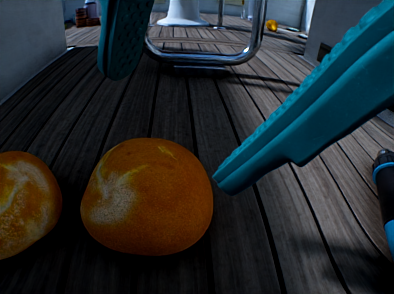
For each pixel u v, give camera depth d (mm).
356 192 191
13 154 142
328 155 241
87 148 235
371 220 162
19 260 126
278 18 1724
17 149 228
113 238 123
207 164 223
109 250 146
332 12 481
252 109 318
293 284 124
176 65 398
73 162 217
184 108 310
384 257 135
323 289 118
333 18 481
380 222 160
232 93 358
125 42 78
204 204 139
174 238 124
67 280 122
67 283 120
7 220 110
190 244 133
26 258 128
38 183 136
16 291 110
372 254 136
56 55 578
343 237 150
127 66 93
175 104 319
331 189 196
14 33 367
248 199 189
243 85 391
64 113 295
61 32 581
